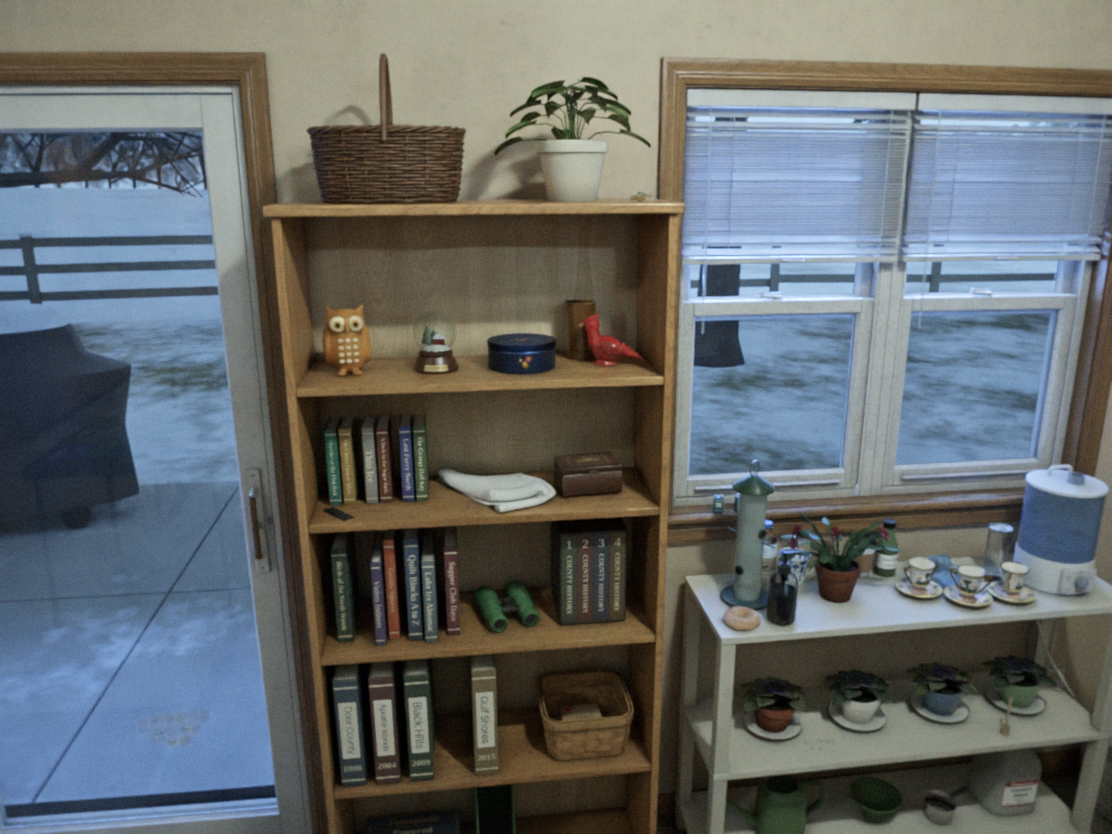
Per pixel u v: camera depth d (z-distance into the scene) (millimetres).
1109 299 2235
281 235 1626
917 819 2344
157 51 1791
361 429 2036
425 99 1889
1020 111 2086
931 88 2024
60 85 1796
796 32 1956
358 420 2029
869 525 2314
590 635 1975
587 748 2078
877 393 2285
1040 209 2181
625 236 1997
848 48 1982
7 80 1760
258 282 1938
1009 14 2010
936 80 2017
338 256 1922
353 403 2016
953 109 2062
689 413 2239
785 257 2113
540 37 1886
